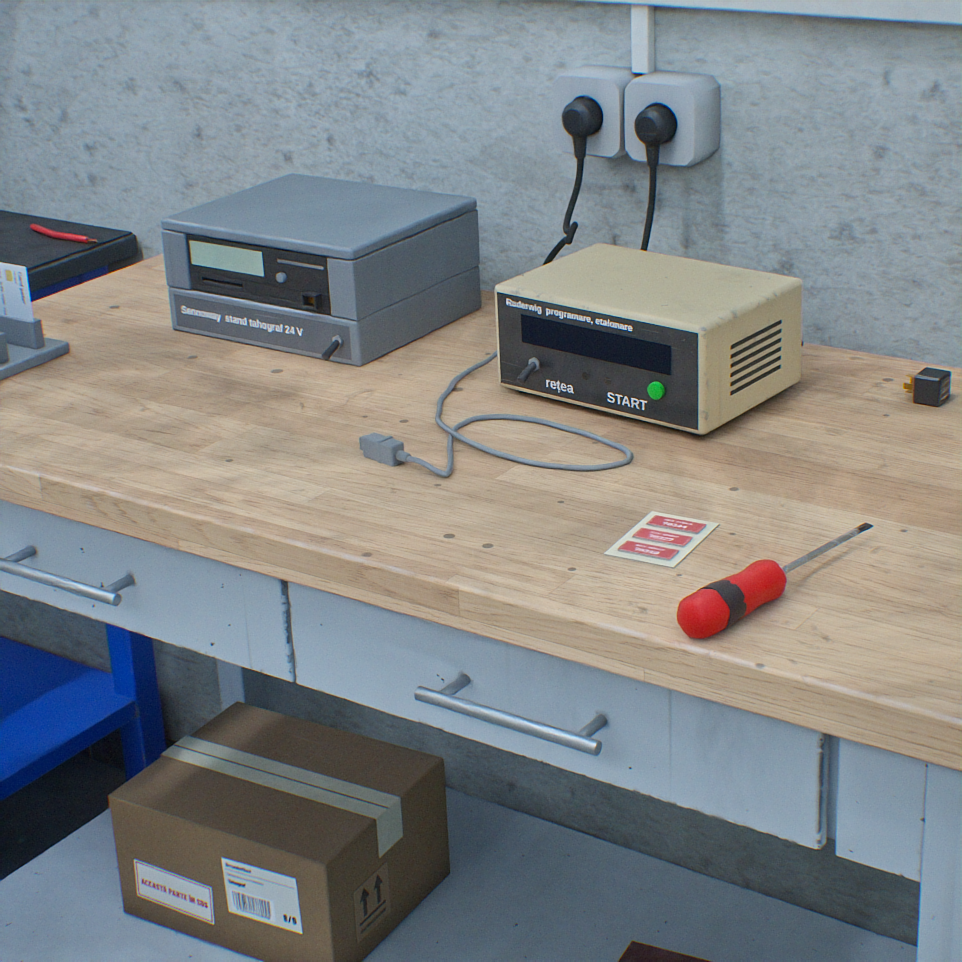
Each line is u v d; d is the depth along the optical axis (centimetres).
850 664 133.6
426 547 154.4
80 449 177.3
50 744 258.3
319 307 194.7
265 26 224.2
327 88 222.1
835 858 218.6
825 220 191.6
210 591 169.1
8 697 270.9
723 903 219.1
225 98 231.7
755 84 190.8
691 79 191.5
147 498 166.0
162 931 218.7
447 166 216.1
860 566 147.8
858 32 182.8
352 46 217.9
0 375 195.6
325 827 208.0
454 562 151.5
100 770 290.0
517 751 154.4
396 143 219.1
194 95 234.4
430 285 202.2
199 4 228.8
